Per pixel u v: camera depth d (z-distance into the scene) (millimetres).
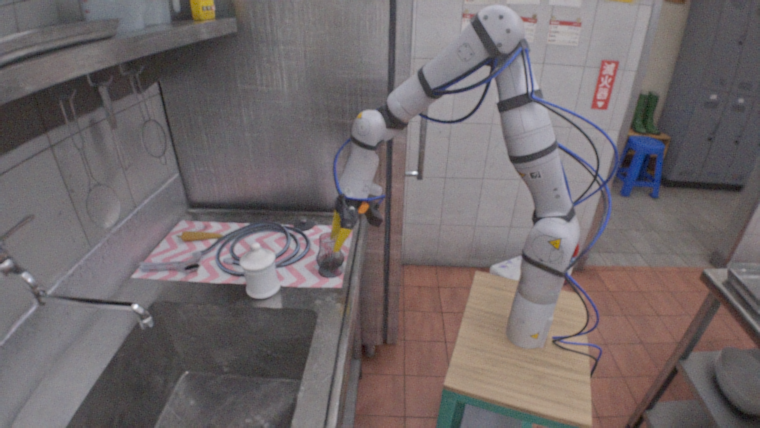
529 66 661
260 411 968
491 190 2077
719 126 3042
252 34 1031
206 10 893
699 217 2928
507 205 2121
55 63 425
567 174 2010
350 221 903
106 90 792
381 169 1227
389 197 1293
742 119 2991
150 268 1011
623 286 2198
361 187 885
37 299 574
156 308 921
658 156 3060
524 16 1630
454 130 1914
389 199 1297
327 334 843
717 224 2835
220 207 1324
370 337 1630
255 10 998
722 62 2766
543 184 750
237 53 1058
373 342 1646
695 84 2956
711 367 1138
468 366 846
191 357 1027
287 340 969
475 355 873
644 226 2794
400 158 1208
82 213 840
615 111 1824
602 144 1915
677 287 2182
